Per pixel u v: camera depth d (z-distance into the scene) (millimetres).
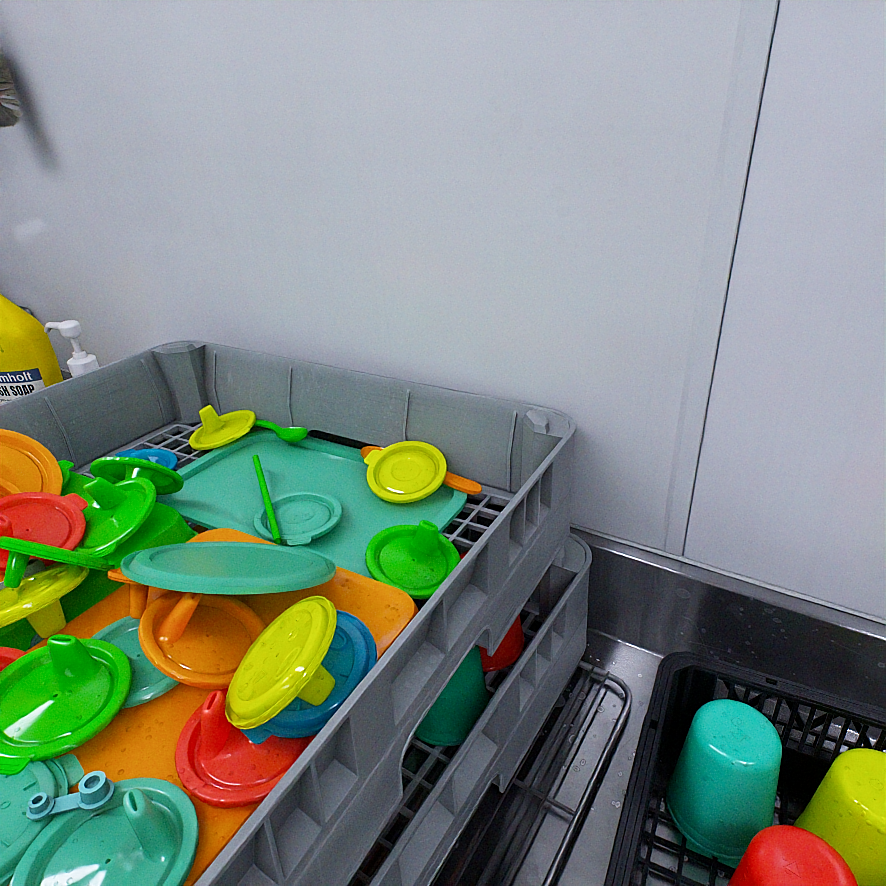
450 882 462
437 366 629
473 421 603
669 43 409
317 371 680
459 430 611
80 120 745
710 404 500
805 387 458
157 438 743
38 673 371
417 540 516
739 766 422
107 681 369
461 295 576
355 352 680
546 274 524
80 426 671
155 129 687
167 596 391
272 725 338
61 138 778
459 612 416
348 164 577
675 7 399
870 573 495
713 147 422
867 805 395
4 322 847
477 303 571
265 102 595
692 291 469
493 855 462
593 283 506
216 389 757
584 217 486
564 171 479
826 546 503
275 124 600
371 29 509
